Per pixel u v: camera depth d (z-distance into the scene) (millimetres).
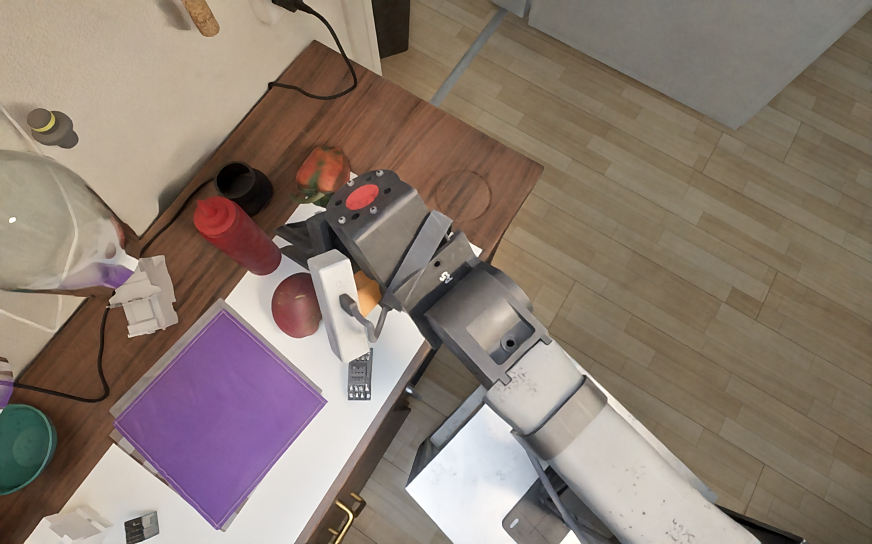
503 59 1873
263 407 649
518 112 1806
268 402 651
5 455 621
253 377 660
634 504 276
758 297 1612
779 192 1723
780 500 1434
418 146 769
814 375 1540
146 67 595
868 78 1867
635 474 281
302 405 650
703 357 1553
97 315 686
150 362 668
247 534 608
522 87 1838
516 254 1646
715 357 1553
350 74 807
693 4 1483
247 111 803
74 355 670
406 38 1806
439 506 684
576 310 1592
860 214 1702
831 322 1590
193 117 706
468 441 709
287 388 656
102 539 601
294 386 657
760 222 1689
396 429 1216
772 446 1477
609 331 1573
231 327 679
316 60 814
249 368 663
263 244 633
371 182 345
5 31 447
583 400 294
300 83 800
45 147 538
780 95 1840
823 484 1448
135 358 669
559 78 1851
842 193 1725
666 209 1700
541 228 1674
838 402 1517
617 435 289
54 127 421
